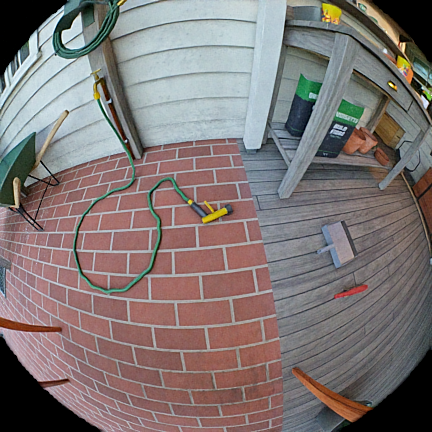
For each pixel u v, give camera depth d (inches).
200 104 34.42
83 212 31.32
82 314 19.05
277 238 29.38
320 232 29.87
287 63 24.78
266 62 19.82
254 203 33.28
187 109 35.04
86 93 22.60
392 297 19.05
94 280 23.50
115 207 32.27
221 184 35.65
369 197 35.13
